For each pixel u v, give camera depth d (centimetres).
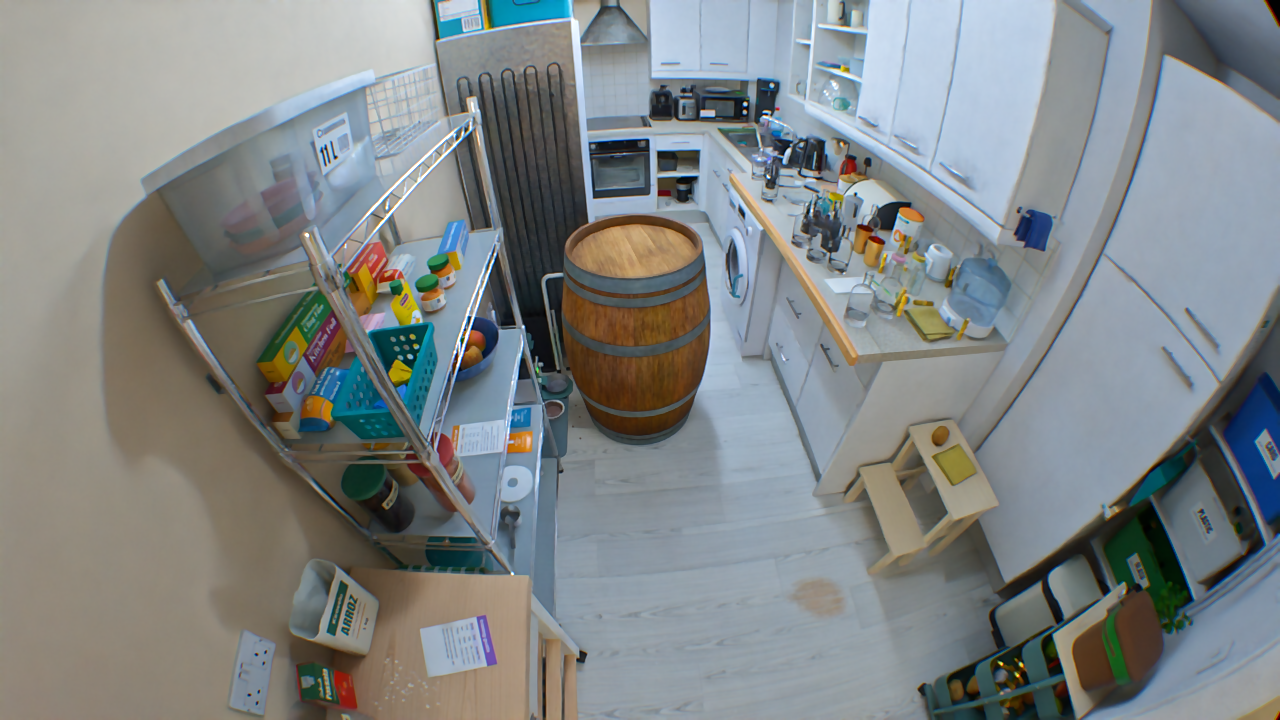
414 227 131.7
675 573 165.3
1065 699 57.6
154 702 21.5
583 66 319.5
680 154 380.1
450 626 72.4
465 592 77.9
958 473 131.8
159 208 35.8
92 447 24.8
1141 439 69.6
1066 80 60.0
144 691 20.8
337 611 59.5
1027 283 111.1
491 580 80.1
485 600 76.9
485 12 131.8
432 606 75.3
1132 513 96.3
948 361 128.0
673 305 155.6
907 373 130.5
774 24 272.2
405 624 71.9
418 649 68.4
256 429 56.9
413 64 118.5
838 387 158.7
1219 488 49.9
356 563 84.3
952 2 81.7
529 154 170.1
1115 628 44.2
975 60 83.9
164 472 37.2
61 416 20.1
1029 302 111.3
